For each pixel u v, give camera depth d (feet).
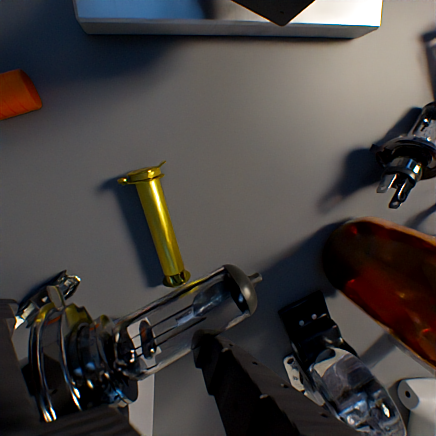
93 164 0.498
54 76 0.445
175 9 0.408
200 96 0.509
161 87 0.489
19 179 0.476
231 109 0.530
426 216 0.742
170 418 0.727
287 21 0.343
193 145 0.532
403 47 0.580
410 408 0.877
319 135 0.592
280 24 0.353
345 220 0.676
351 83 0.575
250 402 0.186
